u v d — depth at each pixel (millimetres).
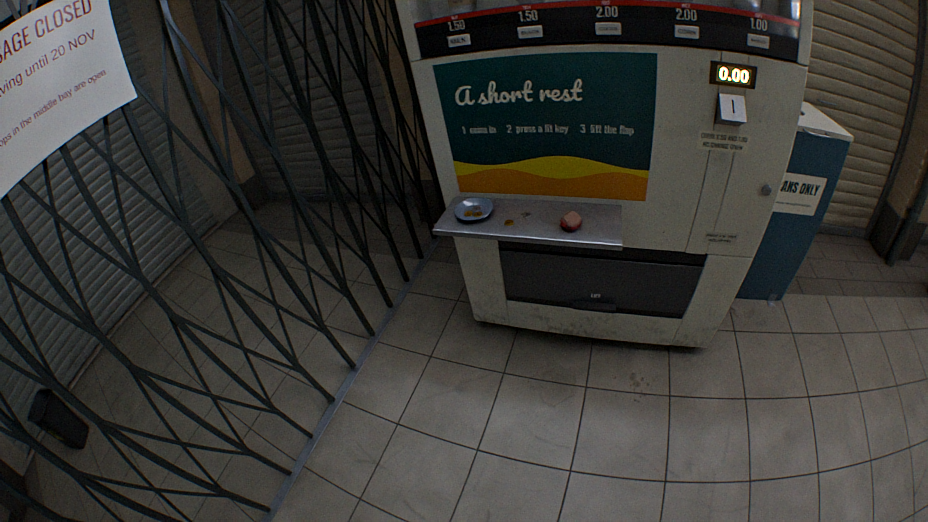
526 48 626
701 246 755
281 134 2270
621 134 668
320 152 1003
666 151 650
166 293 1910
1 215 643
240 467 891
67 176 1196
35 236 952
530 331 1273
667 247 798
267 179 2701
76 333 1250
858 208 1059
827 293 976
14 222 199
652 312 958
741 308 1099
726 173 618
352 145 1161
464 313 1409
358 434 1013
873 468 339
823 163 686
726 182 630
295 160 2398
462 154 846
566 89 652
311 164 2361
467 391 1107
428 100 778
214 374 1274
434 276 1629
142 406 1089
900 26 414
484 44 646
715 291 820
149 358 1377
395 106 1380
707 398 869
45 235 1040
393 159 2067
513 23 598
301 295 963
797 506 440
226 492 610
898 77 565
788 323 960
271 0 701
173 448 919
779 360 861
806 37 362
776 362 861
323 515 765
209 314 1648
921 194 605
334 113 1984
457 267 1654
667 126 616
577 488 764
